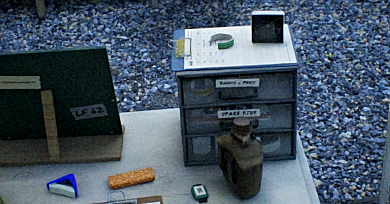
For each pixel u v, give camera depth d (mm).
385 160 2426
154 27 4348
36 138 2072
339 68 3800
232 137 1765
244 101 1841
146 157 1988
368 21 4244
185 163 1937
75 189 1847
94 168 1960
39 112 1992
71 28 4410
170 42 4163
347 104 3508
